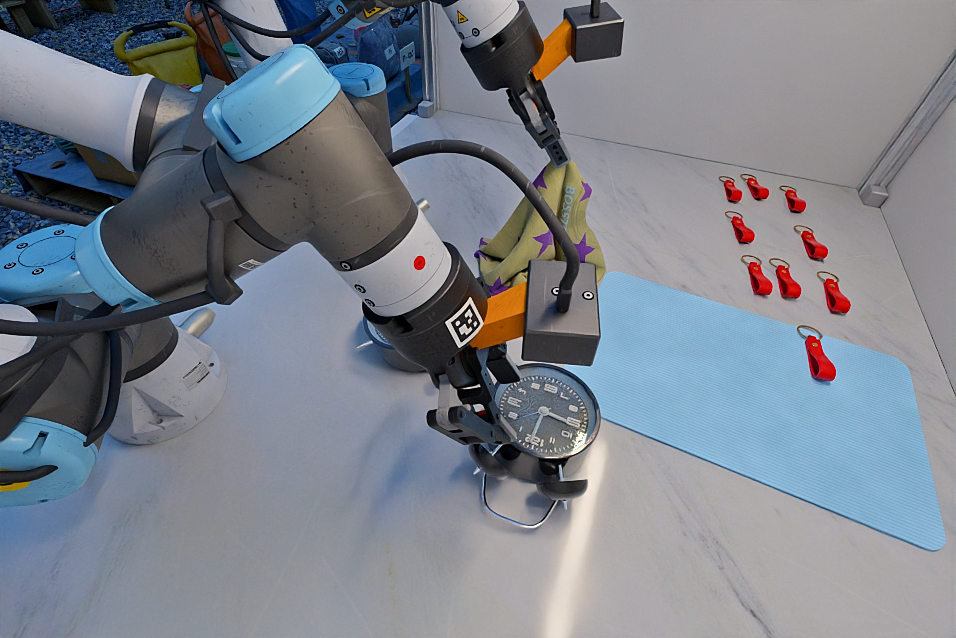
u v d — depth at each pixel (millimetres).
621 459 481
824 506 449
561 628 377
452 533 426
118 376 348
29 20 3463
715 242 748
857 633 379
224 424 498
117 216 228
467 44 448
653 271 693
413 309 277
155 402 460
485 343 323
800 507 451
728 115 873
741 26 778
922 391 552
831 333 614
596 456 483
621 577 404
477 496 450
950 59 705
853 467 478
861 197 850
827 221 798
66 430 303
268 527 425
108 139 279
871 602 395
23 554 405
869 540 431
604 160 930
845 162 855
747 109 856
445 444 488
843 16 723
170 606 380
